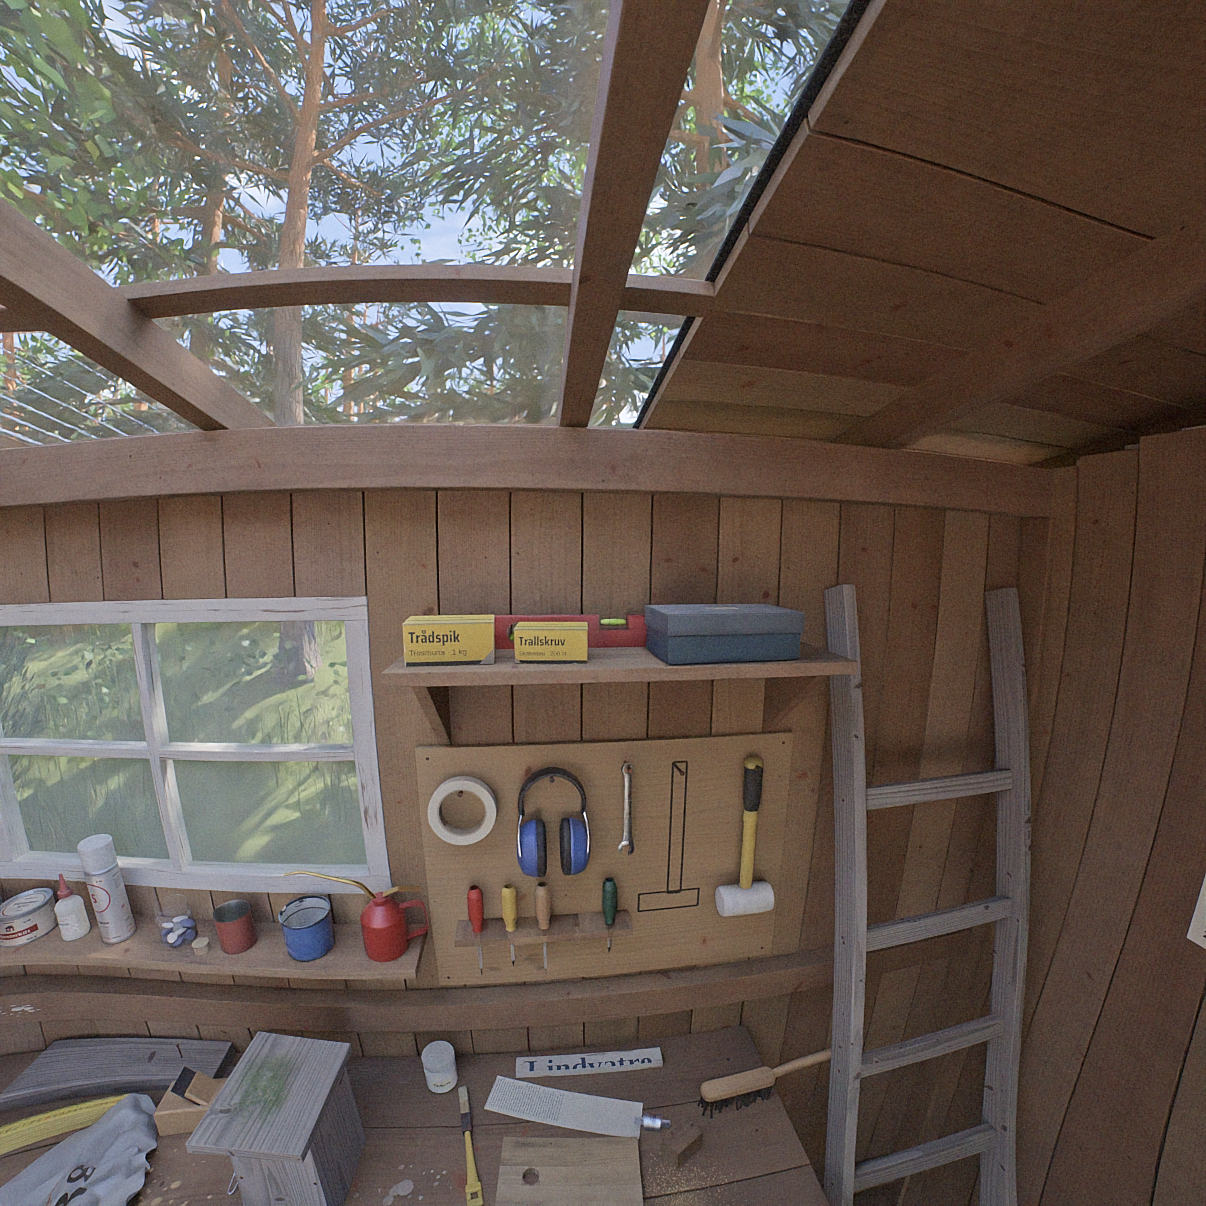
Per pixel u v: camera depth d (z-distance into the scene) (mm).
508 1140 750
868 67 265
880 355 658
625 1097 857
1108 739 783
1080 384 676
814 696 938
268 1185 578
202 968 717
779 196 393
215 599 763
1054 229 385
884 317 567
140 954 711
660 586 865
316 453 698
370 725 828
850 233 432
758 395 801
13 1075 764
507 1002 888
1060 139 297
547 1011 902
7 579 694
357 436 704
